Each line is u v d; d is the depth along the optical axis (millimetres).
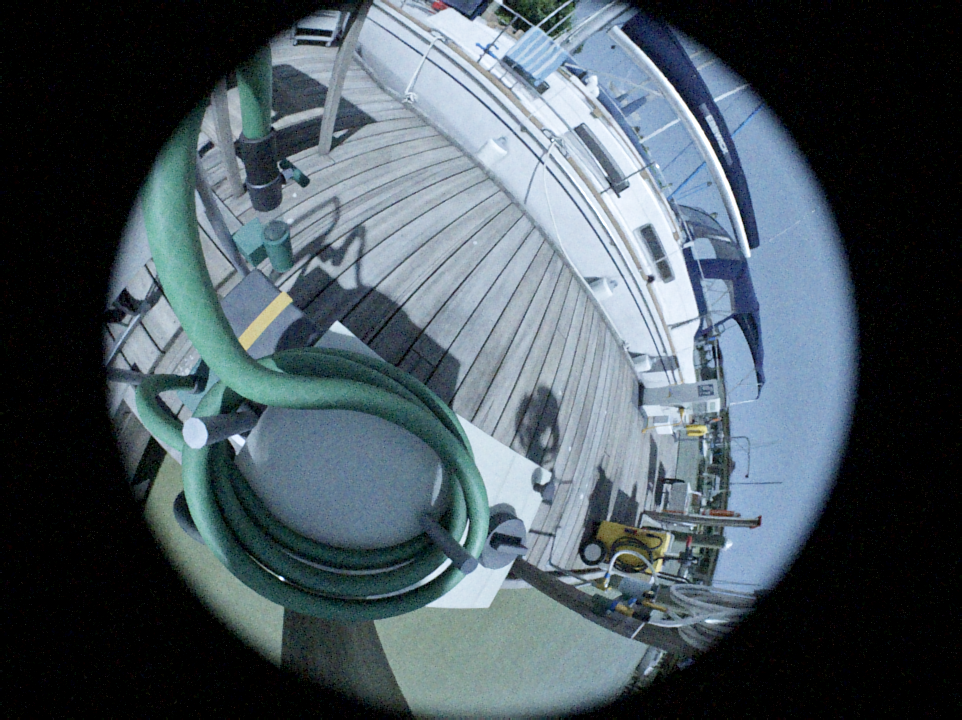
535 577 794
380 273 885
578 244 1926
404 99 1102
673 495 2547
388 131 1024
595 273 2077
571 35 996
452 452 251
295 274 665
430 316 995
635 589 542
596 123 1342
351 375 232
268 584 91
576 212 1684
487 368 1127
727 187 1545
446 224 1156
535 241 1671
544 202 1761
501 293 1298
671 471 3851
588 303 2009
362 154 906
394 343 873
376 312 849
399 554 229
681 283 2135
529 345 1353
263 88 55
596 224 1674
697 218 2879
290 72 541
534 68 885
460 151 1397
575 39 1027
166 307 317
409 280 963
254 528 123
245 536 108
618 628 300
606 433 1792
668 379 2669
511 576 909
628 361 2413
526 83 1032
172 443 94
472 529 257
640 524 2133
